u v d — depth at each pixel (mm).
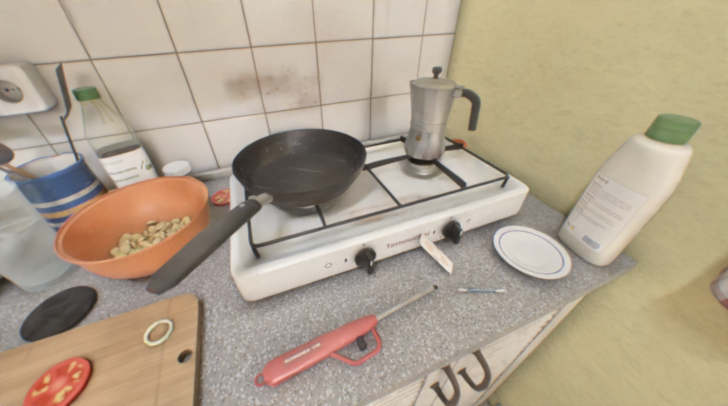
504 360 636
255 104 644
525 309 378
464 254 465
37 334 358
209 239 270
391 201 491
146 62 524
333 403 295
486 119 696
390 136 837
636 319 476
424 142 516
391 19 645
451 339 348
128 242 473
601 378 560
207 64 563
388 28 655
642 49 391
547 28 507
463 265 446
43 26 446
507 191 488
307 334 358
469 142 772
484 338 347
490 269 437
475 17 654
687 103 361
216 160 688
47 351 332
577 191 525
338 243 391
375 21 635
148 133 596
